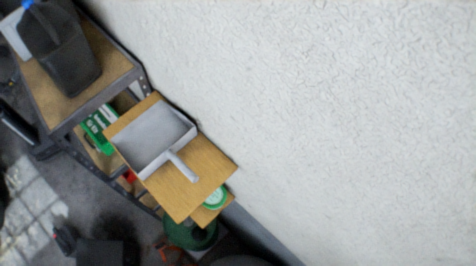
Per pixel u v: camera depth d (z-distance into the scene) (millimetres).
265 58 368
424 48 183
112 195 2418
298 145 456
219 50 445
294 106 392
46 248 2113
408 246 369
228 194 1134
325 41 269
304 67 322
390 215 365
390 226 381
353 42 242
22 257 2039
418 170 270
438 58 178
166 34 564
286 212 752
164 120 878
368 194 381
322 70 301
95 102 801
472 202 219
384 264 476
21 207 2308
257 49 368
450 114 197
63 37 658
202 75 566
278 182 642
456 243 270
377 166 328
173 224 1762
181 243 1695
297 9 267
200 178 781
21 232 2172
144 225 2279
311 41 284
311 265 970
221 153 821
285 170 563
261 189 790
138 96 1339
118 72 844
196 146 834
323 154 414
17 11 741
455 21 147
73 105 781
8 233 2151
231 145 727
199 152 823
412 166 275
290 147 482
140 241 2203
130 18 682
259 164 660
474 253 246
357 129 317
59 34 665
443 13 151
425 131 232
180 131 856
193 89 665
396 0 177
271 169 621
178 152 824
